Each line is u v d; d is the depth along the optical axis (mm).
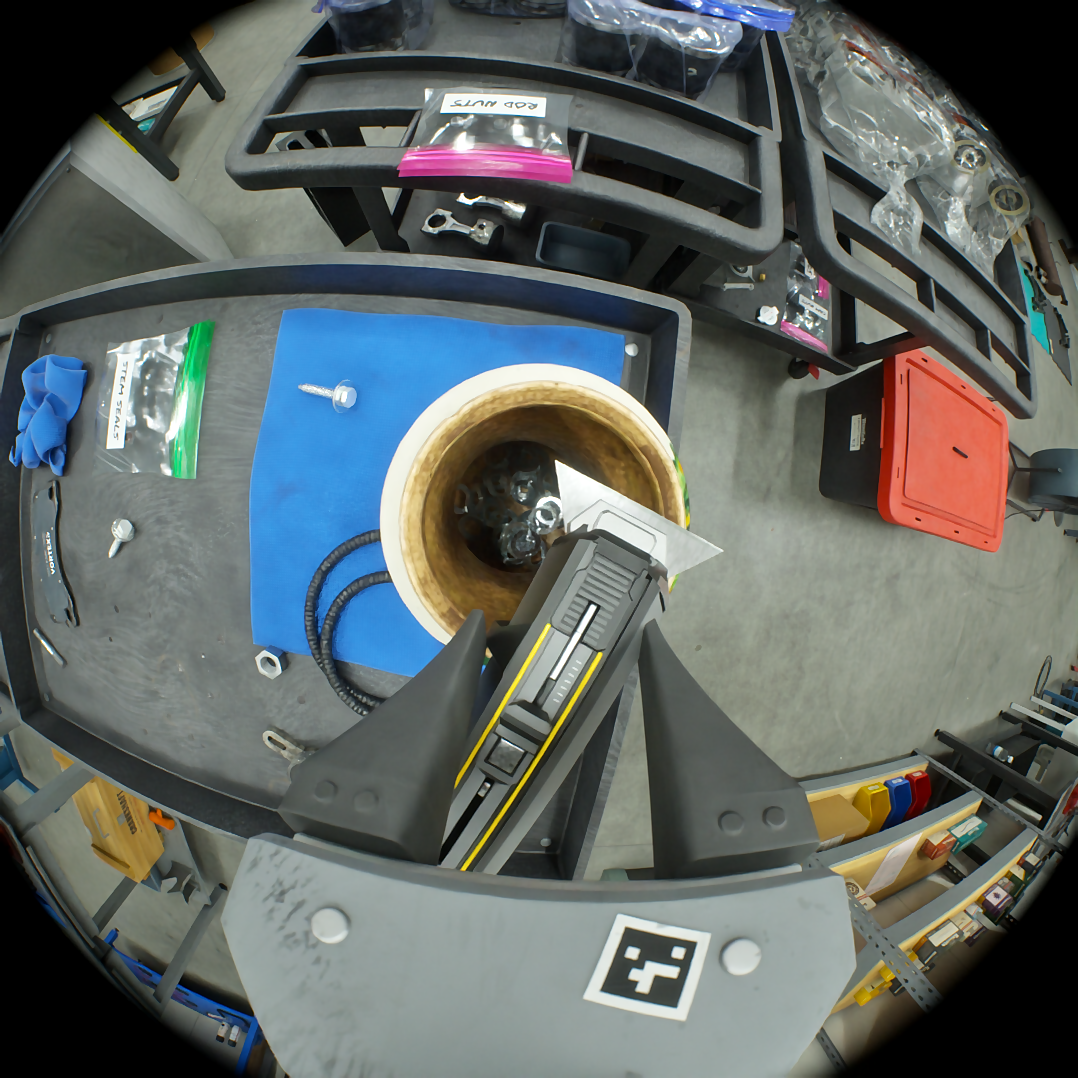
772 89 324
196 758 419
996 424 938
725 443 1232
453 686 97
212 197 965
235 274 317
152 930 1264
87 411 355
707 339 1192
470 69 317
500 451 404
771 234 350
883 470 917
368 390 395
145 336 357
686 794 67
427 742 80
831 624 1344
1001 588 1478
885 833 964
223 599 404
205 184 949
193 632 404
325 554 409
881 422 912
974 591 1442
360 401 396
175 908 1254
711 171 339
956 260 399
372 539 400
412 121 305
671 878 60
